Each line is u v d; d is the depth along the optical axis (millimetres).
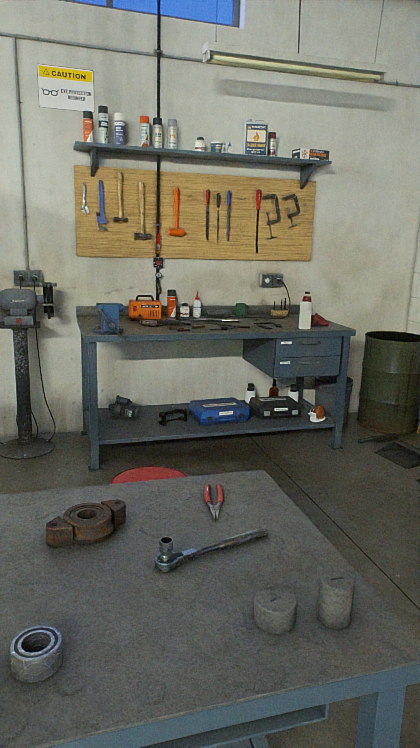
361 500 3321
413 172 4559
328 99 4214
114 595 1002
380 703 910
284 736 1764
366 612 981
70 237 3924
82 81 3712
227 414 3970
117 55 3736
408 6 4219
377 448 4139
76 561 1098
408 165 4532
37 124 3698
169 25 3783
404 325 4890
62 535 1138
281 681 826
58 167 3795
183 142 3988
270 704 814
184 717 774
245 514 1300
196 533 1212
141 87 3824
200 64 3897
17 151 3703
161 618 947
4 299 3574
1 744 716
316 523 3039
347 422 4686
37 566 1079
